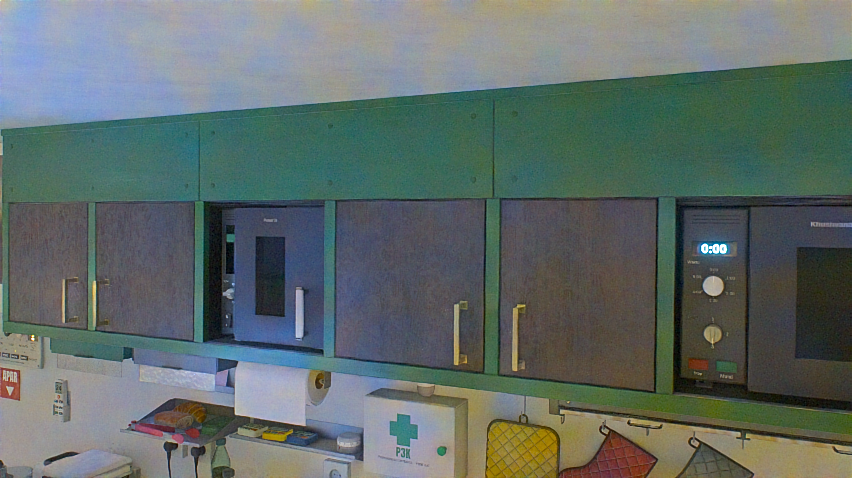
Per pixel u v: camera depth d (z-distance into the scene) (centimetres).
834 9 85.0
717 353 126.1
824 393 114.8
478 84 132.4
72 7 87.1
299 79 129.4
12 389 260.0
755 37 97.8
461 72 122.1
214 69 121.6
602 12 87.1
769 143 115.1
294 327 159.6
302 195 156.7
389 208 146.9
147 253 178.3
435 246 142.3
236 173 165.0
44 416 252.5
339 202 152.4
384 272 147.6
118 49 108.1
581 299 129.2
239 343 169.5
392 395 181.3
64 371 247.5
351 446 184.7
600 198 129.7
